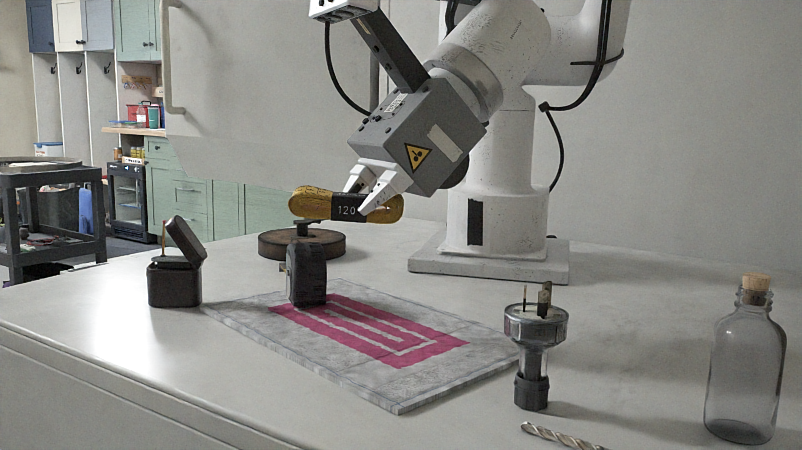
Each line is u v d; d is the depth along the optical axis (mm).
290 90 1221
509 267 750
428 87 545
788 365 523
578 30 746
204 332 564
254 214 4459
